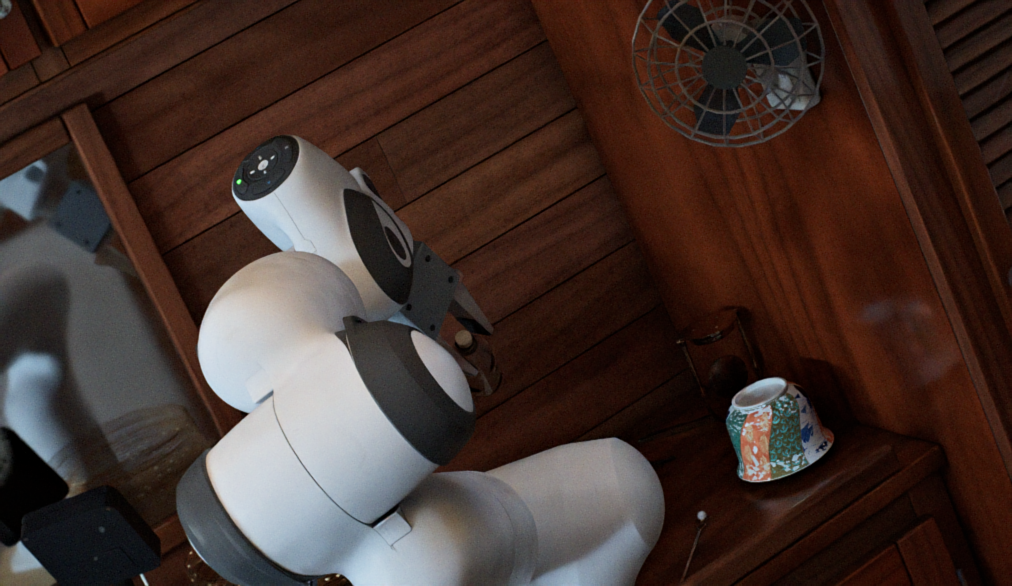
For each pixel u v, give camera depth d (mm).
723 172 2592
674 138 2648
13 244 2517
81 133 2529
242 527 1592
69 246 2545
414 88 2721
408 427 1571
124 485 2599
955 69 2278
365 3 2684
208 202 2624
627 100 2696
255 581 1616
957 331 2349
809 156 2418
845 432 2613
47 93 2530
